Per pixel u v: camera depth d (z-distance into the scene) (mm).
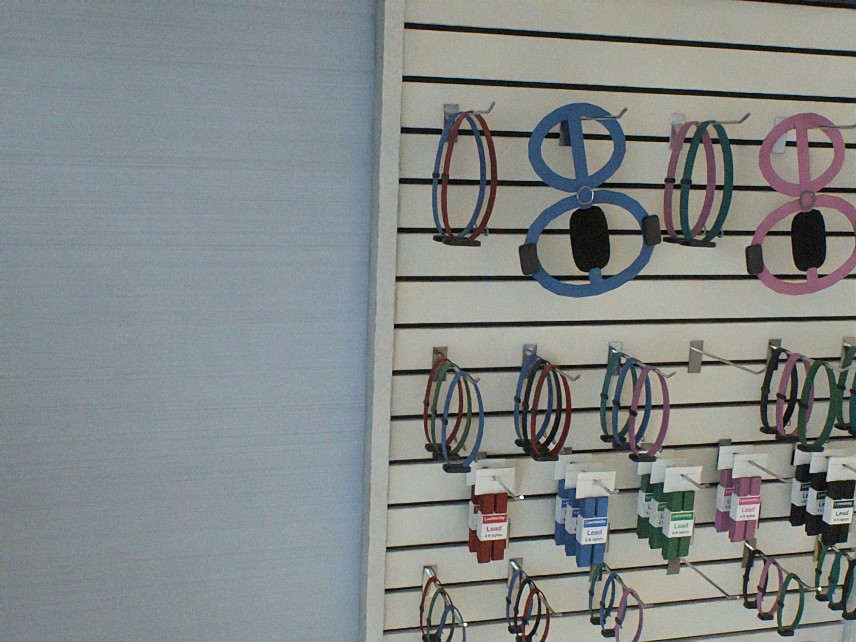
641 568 1770
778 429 1679
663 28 1543
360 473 1629
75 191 1418
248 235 1495
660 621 1795
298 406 1576
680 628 1810
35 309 1440
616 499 1713
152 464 1536
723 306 1682
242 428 1560
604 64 1531
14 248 1414
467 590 1677
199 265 1486
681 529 1596
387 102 1440
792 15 1595
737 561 1814
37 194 1406
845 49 1633
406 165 1487
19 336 1442
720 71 1584
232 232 1488
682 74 1568
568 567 1719
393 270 1499
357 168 1515
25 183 1398
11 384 1455
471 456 1468
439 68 1467
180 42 1410
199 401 1533
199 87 1430
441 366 1571
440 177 1504
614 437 1603
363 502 1623
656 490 1631
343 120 1493
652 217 1493
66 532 1525
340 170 1509
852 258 1606
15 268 1420
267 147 1473
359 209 1530
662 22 1540
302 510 1617
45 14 1357
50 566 1530
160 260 1470
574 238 1471
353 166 1513
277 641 1658
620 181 1582
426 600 1661
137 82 1407
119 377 1493
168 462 1541
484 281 1562
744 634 1853
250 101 1452
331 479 1618
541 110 1522
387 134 1451
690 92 1592
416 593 1653
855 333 1764
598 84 1536
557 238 1576
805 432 1680
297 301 1537
